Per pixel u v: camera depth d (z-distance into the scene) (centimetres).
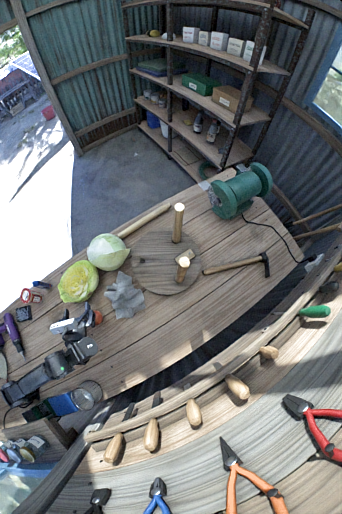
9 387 35.0
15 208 192.2
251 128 134.5
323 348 23.1
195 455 18.1
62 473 18.1
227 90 89.7
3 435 28.7
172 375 89.6
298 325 36.2
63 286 68.7
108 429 30.4
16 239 179.8
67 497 10.1
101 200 190.1
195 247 79.3
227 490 8.4
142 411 44.1
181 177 197.4
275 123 109.8
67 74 102.0
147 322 74.1
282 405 18.8
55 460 30.1
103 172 201.2
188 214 86.9
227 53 58.8
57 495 10.5
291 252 82.0
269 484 6.8
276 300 91.3
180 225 63.5
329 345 22.4
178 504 8.7
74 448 30.6
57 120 246.5
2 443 25.6
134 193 191.8
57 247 176.2
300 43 32.3
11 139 245.0
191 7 51.1
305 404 14.7
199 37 59.8
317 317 30.4
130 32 86.7
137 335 72.6
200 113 125.1
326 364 19.3
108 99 162.4
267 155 141.6
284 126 104.8
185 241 80.1
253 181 70.1
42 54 66.0
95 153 211.5
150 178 197.2
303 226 144.8
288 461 8.9
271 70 54.1
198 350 103.7
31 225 184.2
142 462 20.3
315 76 50.0
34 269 169.8
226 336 99.8
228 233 84.4
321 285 37.7
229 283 78.2
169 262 77.6
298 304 37.5
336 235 98.0
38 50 59.2
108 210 186.5
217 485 10.4
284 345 34.6
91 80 127.2
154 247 79.4
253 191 71.8
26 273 168.6
